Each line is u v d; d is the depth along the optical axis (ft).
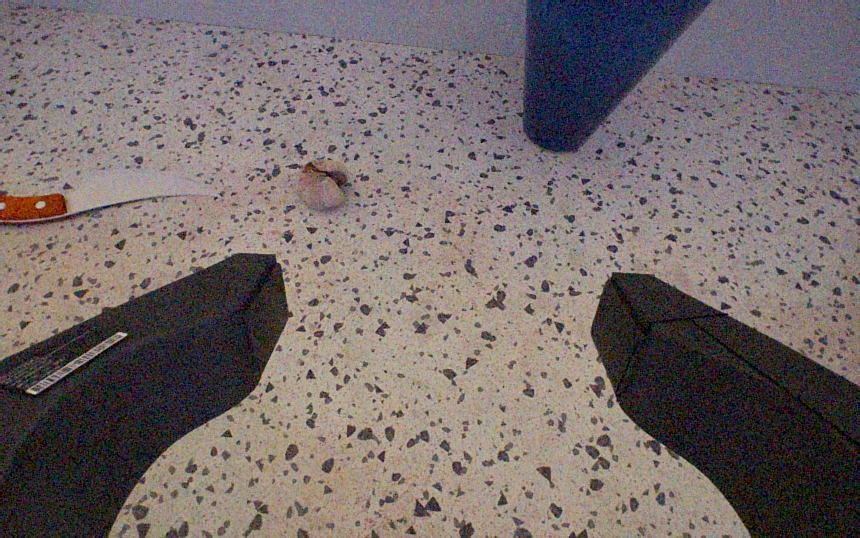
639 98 1.855
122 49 1.899
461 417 1.213
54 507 0.174
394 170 1.625
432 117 1.762
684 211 1.577
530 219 1.539
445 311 1.362
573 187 1.614
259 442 1.166
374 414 1.209
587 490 1.136
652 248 1.497
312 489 1.117
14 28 1.943
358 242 1.472
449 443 1.180
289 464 1.143
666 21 1.083
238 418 1.193
